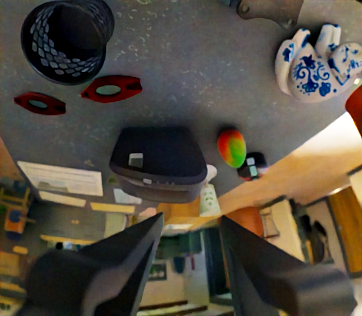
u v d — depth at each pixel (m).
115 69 0.263
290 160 2.228
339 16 0.178
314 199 4.470
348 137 1.840
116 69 0.263
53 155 0.444
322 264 3.809
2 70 0.212
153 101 0.329
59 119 0.337
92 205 0.814
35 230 2.176
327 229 4.023
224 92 0.322
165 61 0.261
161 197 0.379
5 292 1.476
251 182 2.740
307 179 2.945
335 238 3.737
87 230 2.276
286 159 2.193
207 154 0.501
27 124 0.332
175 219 0.675
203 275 5.305
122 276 0.051
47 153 0.433
